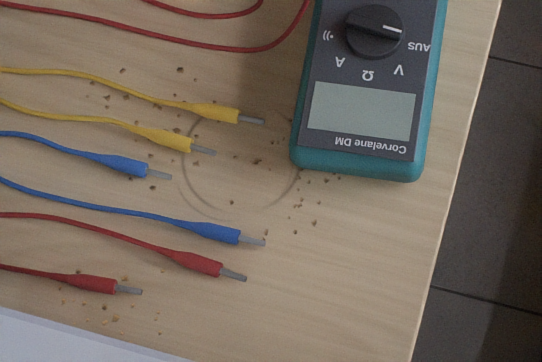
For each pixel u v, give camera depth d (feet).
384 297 2.200
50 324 2.145
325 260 2.234
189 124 2.352
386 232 2.240
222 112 2.318
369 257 2.228
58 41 2.441
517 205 4.919
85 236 2.298
